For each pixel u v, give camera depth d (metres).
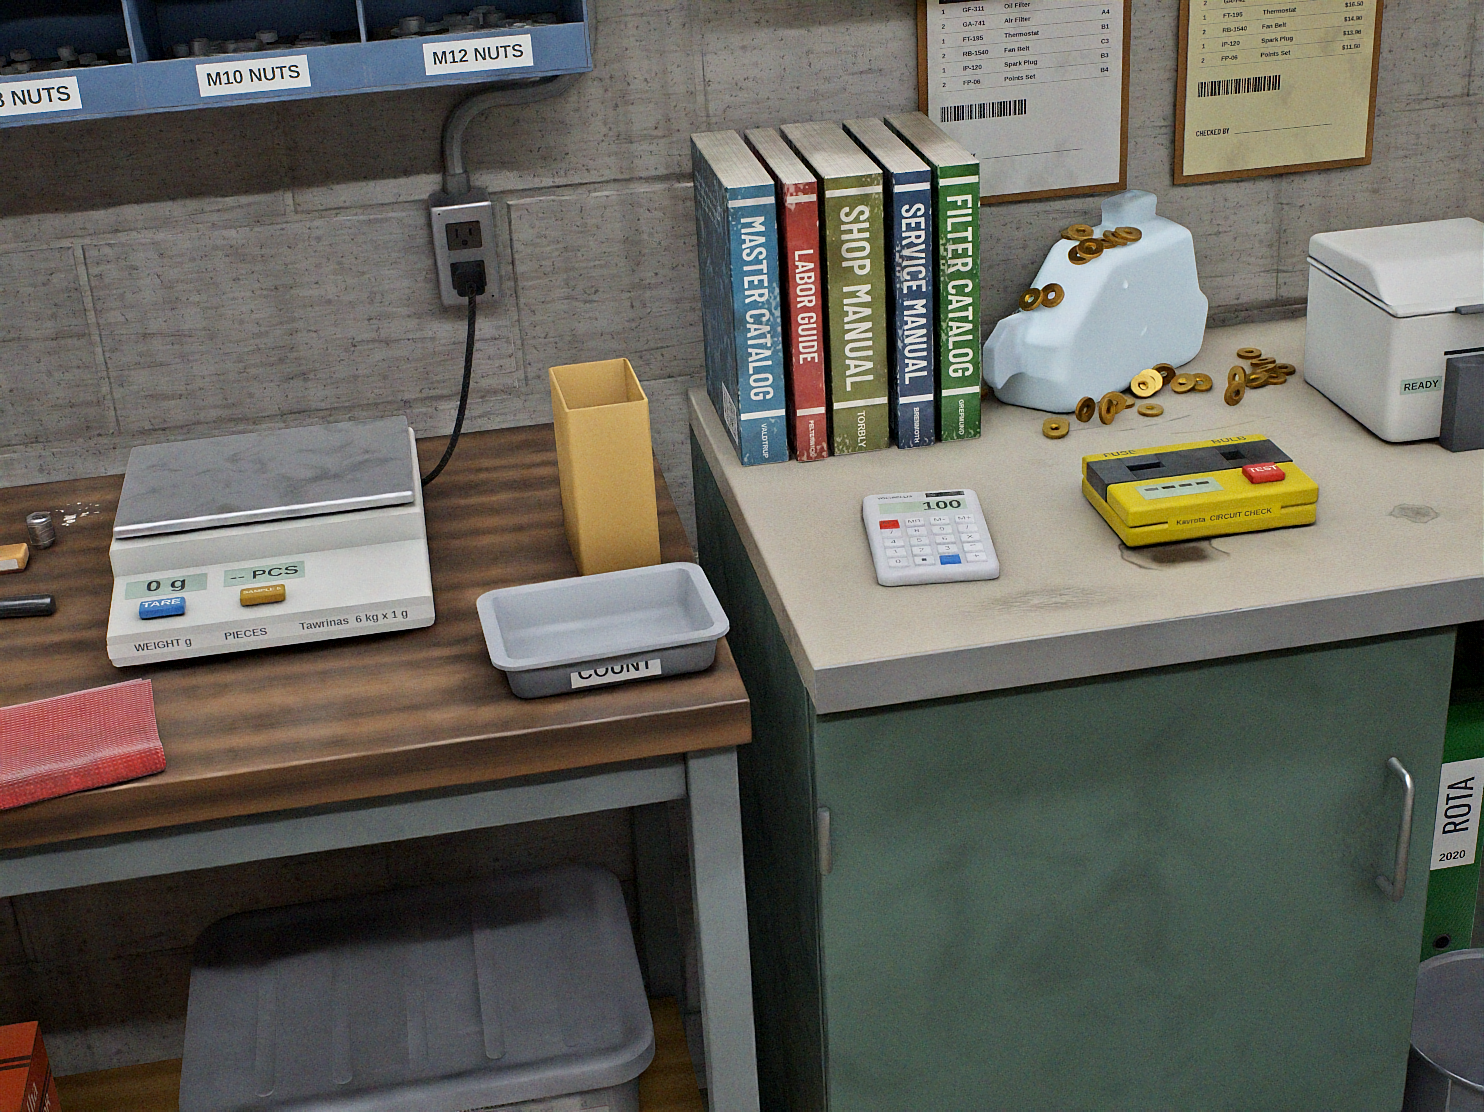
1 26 1.828
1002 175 2.057
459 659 1.636
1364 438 1.893
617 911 2.081
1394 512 1.745
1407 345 1.826
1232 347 2.126
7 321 1.948
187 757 1.519
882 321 1.870
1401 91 2.117
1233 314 2.191
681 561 1.778
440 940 2.059
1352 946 1.800
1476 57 2.116
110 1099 2.250
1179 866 1.725
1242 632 1.608
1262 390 2.013
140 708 1.574
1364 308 1.873
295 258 1.974
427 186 1.969
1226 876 1.740
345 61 1.688
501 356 2.056
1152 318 2.013
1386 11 2.077
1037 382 1.966
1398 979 1.827
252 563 1.704
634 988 1.966
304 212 1.958
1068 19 2.002
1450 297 1.838
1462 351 1.838
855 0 1.971
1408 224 1.974
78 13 1.836
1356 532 1.714
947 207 1.835
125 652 1.625
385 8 1.884
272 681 1.619
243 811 1.513
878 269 1.848
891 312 1.878
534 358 2.063
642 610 1.677
